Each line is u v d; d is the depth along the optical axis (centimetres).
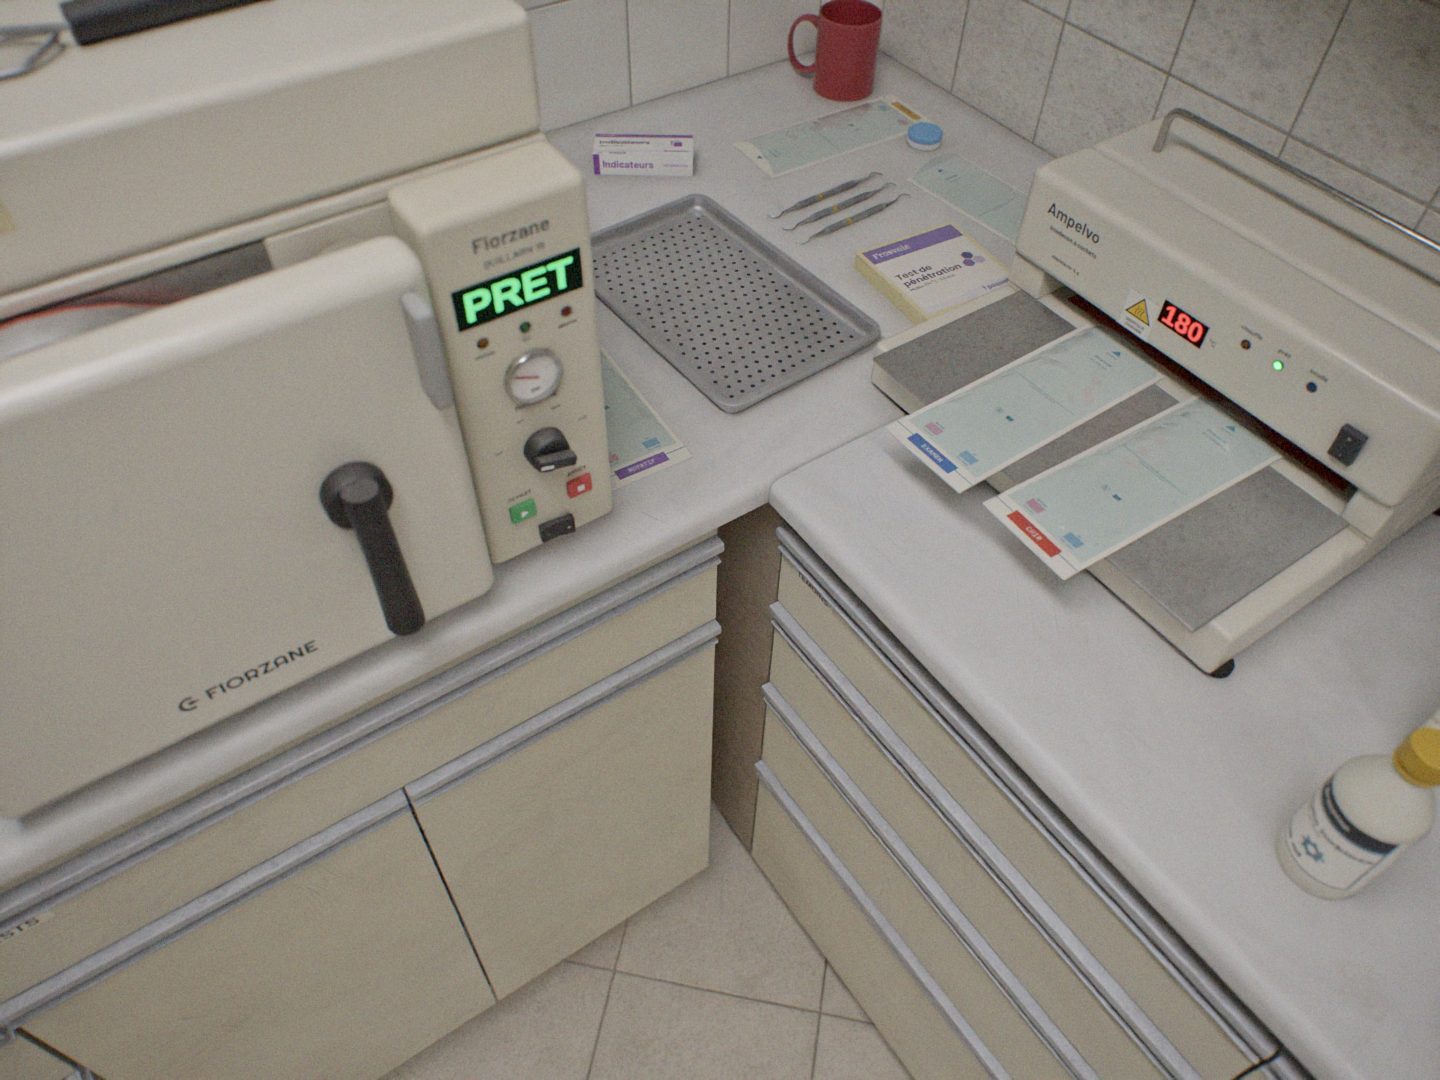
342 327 57.3
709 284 110.7
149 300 57.9
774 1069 144.5
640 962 153.5
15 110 51.3
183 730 70.2
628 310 107.6
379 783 91.4
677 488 91.9
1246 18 102.6
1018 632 82.6
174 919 86.2
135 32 56.9
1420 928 67.9
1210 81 108.4
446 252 60.7
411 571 72.9
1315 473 86.3
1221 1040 74.5
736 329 105.9
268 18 58.3
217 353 54.1
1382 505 79.6
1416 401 73.7
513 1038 146.4
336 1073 125.2
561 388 73.1
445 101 60.3
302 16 58.6
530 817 111.5
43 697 61.8
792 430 96.9
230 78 53.8
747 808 146.4
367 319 57.9
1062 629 82.9
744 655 122.2
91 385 51.5
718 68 139.2
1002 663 80.7
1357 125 98.2
